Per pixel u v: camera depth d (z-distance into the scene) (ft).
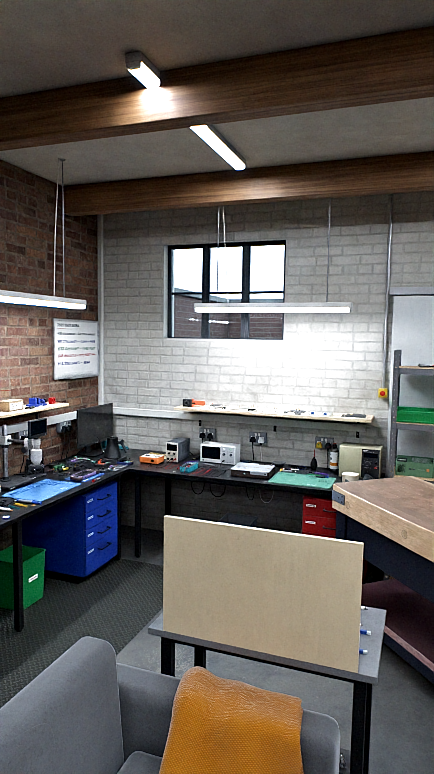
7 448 12.385
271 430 15.147
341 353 14.312
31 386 13.918
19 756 4.416
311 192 12.430
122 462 14.528
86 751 5.261
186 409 14.896
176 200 13.571
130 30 7.160
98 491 13.165
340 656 5.703
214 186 13.205
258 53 7.684
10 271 13.003
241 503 15.639
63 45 7.558
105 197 14.242
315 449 14.764
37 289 13.949
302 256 14.448
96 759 5.410
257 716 5.392
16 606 10.751
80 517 12.746
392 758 7.704
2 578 11.647
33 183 13.612
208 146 11.458
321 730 5.306
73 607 11.823
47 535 13.119
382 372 13.997
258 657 6.024
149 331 16.174
